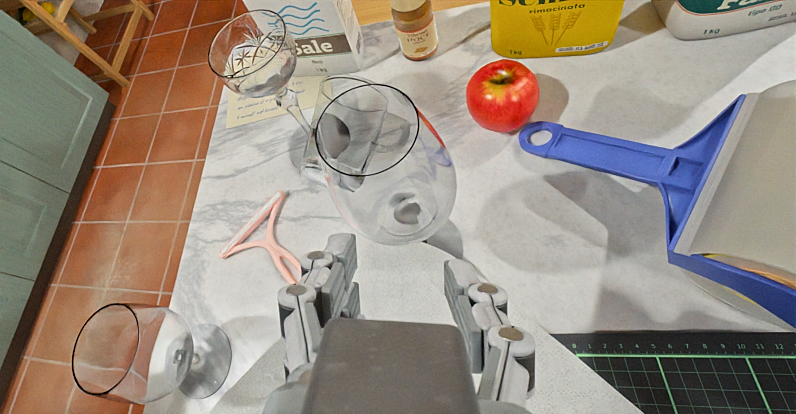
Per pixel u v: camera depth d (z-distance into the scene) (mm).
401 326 98
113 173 1902
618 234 357
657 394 300
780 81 367
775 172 269
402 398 78
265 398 398
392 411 75
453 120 463
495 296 173
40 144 1701
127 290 1571
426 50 497
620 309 333
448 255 380
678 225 312
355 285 218
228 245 482
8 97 1600
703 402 290
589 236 364
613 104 409
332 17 466
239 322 444
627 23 443
